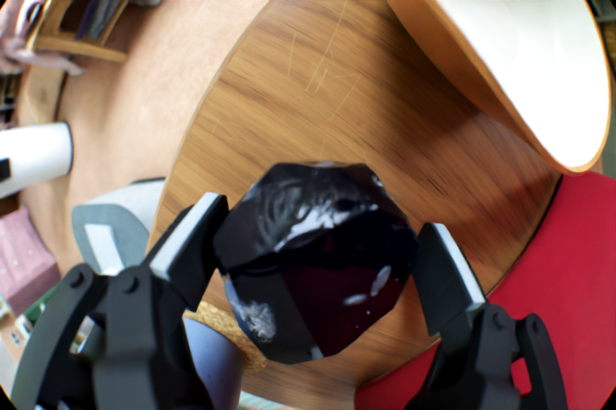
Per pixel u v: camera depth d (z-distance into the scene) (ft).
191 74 1.736
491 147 0.250
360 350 0.392
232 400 0.258
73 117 1.850
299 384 0.461
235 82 0.247
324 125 0.261
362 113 0.253
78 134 1.939
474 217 0.287
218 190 0.294
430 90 0.236
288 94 0.251
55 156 1.639
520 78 0.177
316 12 0.213
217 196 0.218
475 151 0.255
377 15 0.208
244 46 0.231
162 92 1.791
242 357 0.384
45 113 1.694
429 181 0.274
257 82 0.247
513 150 0.247
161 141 1.958
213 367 0.279
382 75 0.236
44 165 1.436
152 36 1.566
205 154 0.278
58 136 1.647
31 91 1.467
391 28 0.213
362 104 0.250
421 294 0.208
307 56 0.234
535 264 0.241
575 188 0.186
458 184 0.272
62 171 1.920
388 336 0.375
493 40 0.176
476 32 0.178
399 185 0.279
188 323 0.343
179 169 0.287
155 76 1.730
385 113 0.251
